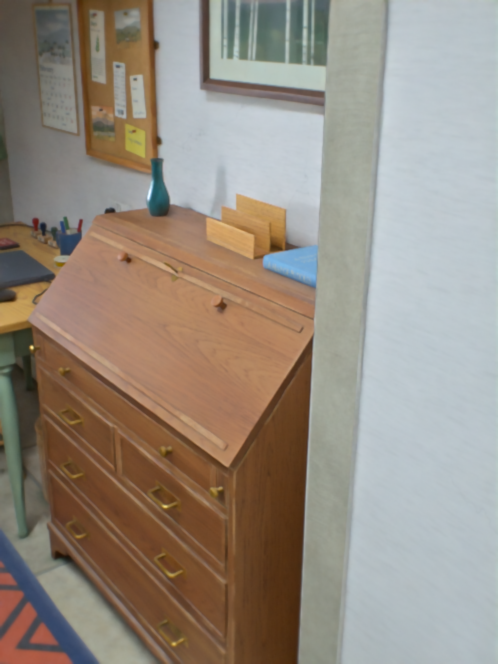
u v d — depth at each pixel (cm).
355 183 119.0
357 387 128.2
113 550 198.7
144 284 183.8
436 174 106.7
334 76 117.6
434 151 106.1
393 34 107.4
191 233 195.5
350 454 134.0
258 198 196.3
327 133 121.5
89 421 192.8
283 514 154.6
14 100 307.6
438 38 101.7
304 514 158.6
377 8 108.3
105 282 194.2
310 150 177.3
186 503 160.5
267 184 192.3
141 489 176.8
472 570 117.3
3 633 208.3
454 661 124.8
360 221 119.9
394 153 111.8
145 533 180.4
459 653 123.5
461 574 119.3
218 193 209.8
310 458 143.5
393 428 124.3
